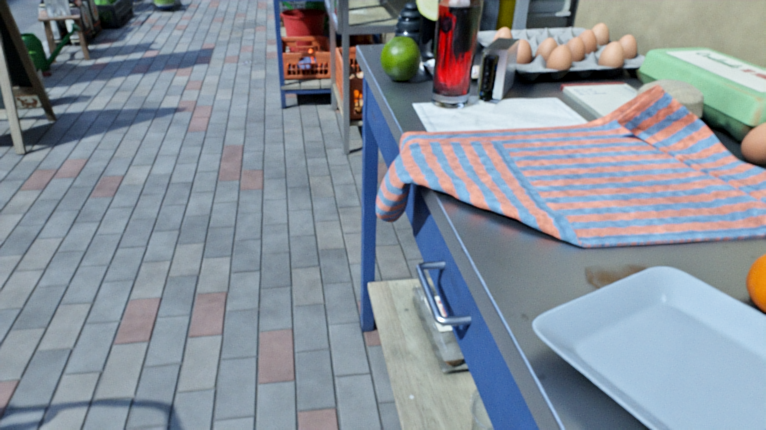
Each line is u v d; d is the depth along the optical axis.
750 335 0.413
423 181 0.631
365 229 1.416
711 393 0.374
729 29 0.930
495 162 0.681
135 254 1.944
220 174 2.484
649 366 0.395
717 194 0.610
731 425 0.353
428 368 1.239
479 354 0.558
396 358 1.264
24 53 2.743
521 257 0.521
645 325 0.431
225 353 1.531
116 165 2.557
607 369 0.392
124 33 4.767
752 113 0.702
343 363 1.497
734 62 0.825
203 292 1.762
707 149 0.700
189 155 2.657
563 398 0.379
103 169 2.521
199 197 2.299
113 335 1.596
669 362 0.398
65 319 1.656
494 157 0.692
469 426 1.109
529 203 0.592
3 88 2.552
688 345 0.412
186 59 4.096
